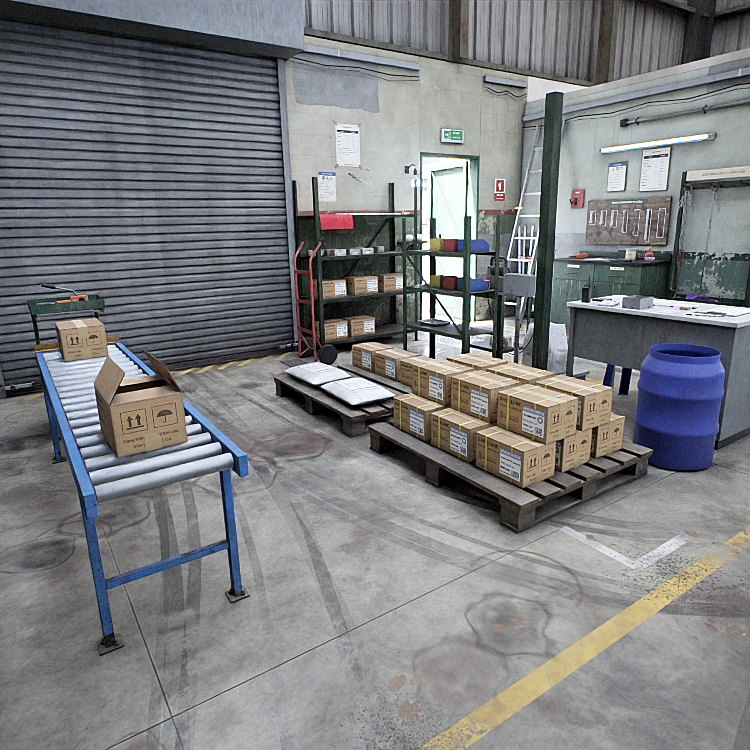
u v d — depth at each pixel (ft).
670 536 7.644
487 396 9.017
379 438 10.477
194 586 6.812
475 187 22.879
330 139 18.759
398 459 10.335
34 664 5.643
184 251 16.678
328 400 12.372
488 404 9.035
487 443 8.567
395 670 5.463
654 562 7.074
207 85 16.111
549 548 7.430
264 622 6.166
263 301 18.391
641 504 8.513
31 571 7.188
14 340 14.672
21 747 4.739
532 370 10.006
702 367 9.138
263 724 4.904
